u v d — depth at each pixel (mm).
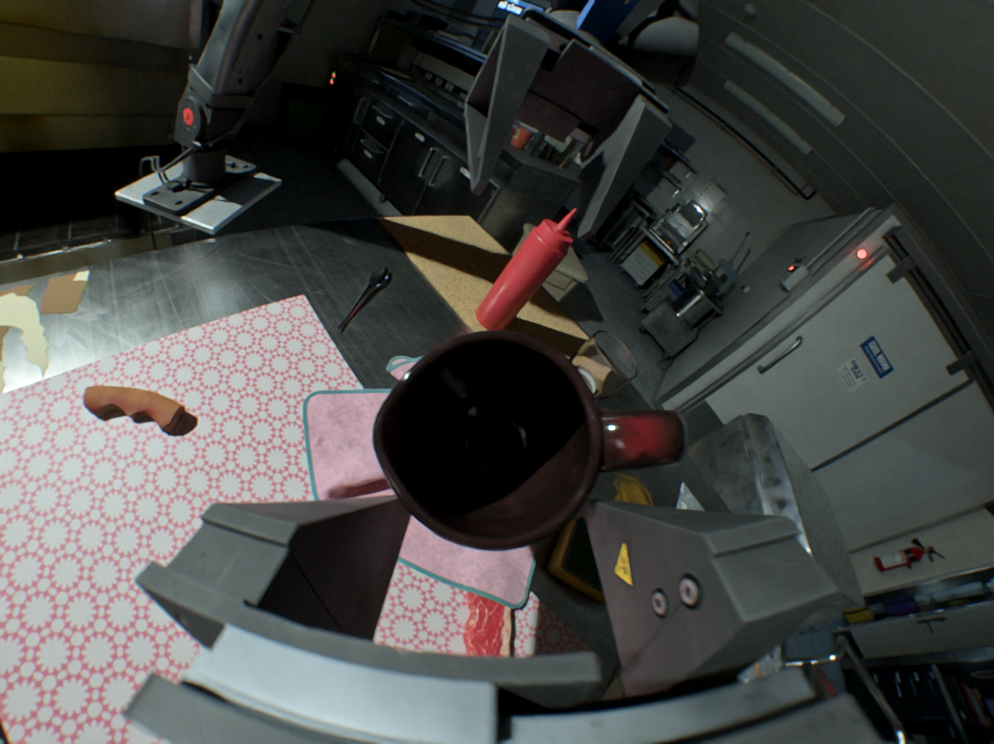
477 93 158
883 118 1017
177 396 206
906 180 1192
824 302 1396
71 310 170
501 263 616
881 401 1269
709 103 3062
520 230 2114
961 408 956
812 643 1746
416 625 207
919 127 838
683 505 468
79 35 300
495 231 1906
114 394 162
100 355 175
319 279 370
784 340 1639
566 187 2000
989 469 864
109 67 391
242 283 305
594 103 168
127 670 90
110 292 203
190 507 170
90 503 125
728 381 1974
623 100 158
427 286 467
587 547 296
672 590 57
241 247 330
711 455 1041
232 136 313
